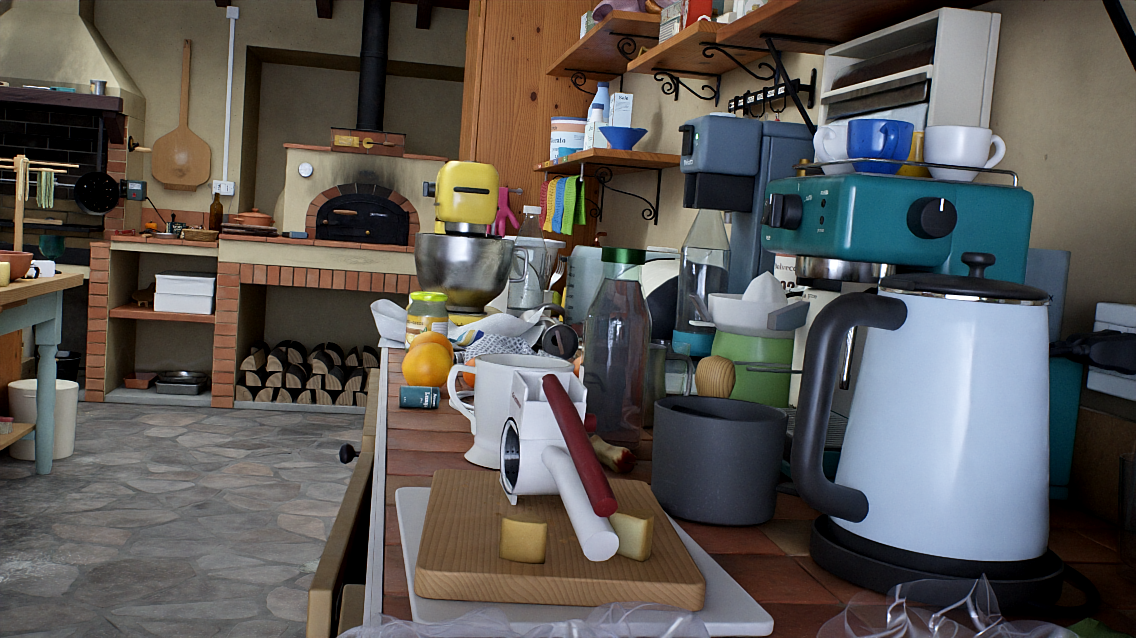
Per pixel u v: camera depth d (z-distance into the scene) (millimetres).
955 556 728
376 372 1782
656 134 2900
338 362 6261
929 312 743
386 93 7172
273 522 3843
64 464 4401
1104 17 1078
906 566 739
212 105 6290
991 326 730
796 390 1277
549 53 3566
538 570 652
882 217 959
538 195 3608
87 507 3841
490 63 3538
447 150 7275
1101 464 1020
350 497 1015
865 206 955
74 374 5778
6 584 3055
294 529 3775
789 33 1581
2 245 5548
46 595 2997
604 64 3199
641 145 3069
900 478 745
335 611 809
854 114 1596
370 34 6042
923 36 1384
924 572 724
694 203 1694
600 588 644
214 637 2806
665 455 898
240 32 6274
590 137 2954
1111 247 1045
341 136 5985
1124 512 985
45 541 3444
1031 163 1186
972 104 1265
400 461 1022
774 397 1363
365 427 1332
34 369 5964
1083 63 1107
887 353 765
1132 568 856
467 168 2102
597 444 1069
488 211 2109
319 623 778
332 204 6007
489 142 3564
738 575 759
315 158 5985
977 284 739
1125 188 1031
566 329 1839
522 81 3561
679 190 2632
